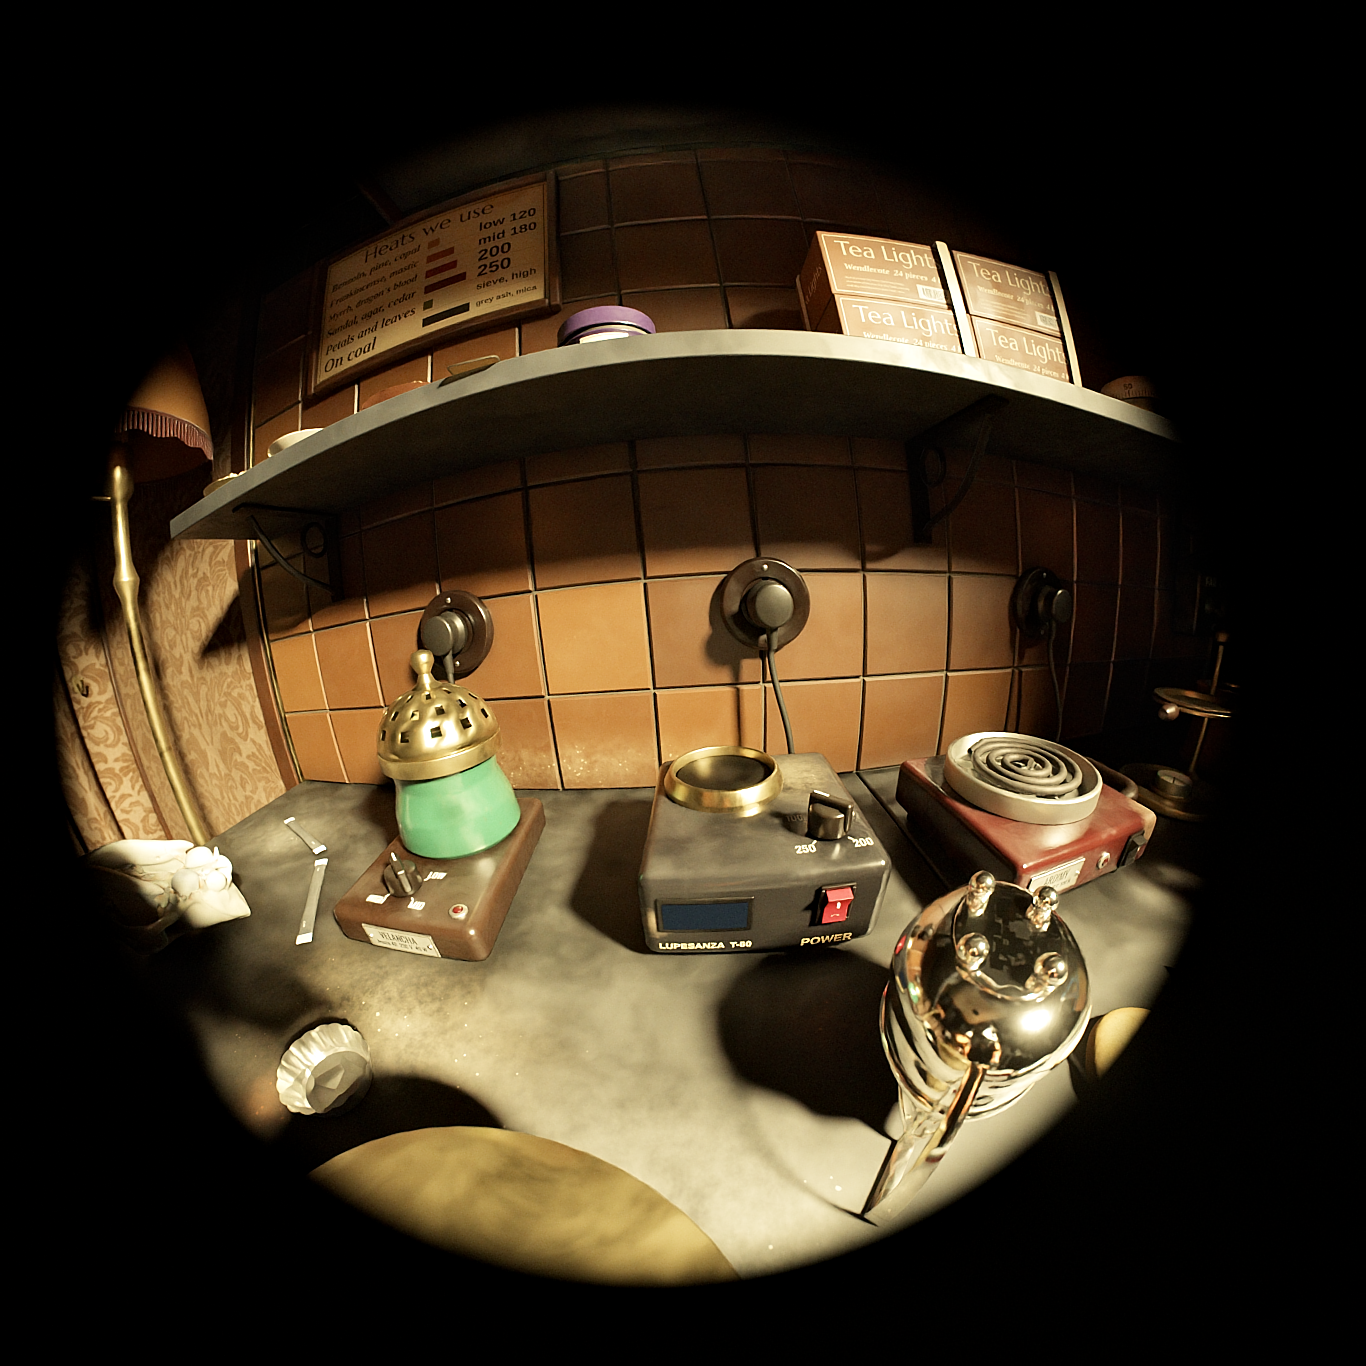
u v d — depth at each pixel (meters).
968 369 0.166
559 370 0.192
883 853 0.179
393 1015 0.157
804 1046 0.139
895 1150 0.081
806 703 0.380
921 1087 0.079
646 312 0.293
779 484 0.330
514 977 0.194
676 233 0.262
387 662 0.400
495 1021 0.164
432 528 0.363
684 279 0.279
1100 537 0.295
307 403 0.326
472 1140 0.063
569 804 0.397
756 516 0.341
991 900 0.112
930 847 0.260
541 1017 0.168
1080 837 0.156
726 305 0.287
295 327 0.296
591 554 0.360
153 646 0.458
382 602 0.385
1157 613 0.303
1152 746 0.293
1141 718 0.342
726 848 0.205
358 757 0.437
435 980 0.186
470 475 0.345
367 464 0.258
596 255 0.274
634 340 0.184
